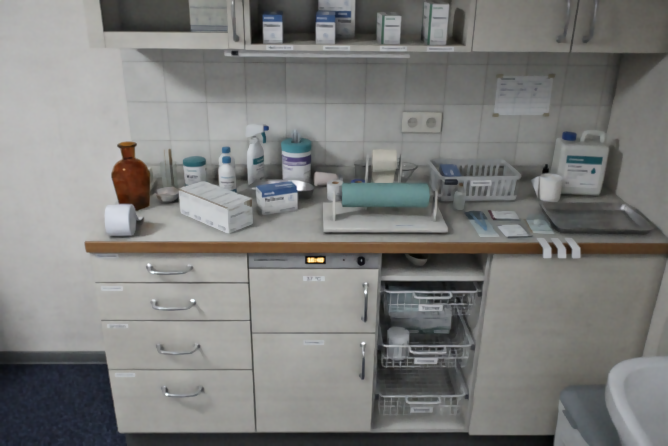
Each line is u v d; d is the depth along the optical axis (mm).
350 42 2004
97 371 2740
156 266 1959
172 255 1944
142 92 2305
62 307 2682
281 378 2144
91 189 2465
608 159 2383
